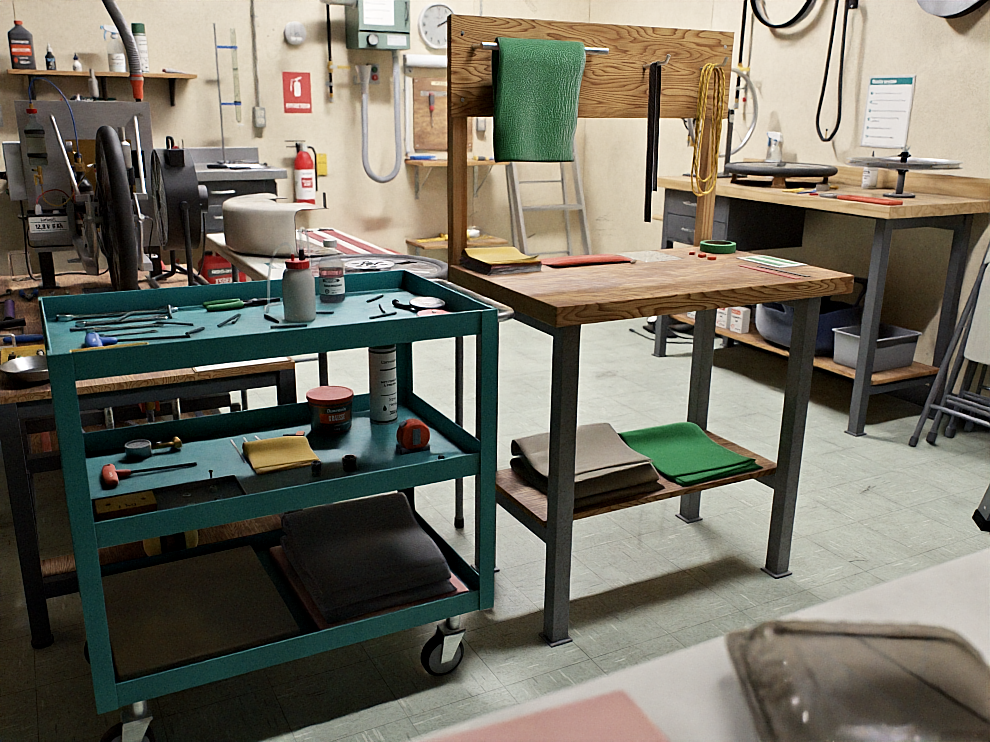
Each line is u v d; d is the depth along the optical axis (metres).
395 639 2.144
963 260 3.535
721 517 2.804
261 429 2.079
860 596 0.947
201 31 4.661
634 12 5.280
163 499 1.703
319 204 5.194
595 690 0.789
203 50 4.690
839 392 4.050
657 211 5.322
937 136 3.653
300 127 5.027
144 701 1.690
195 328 1.764
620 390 4.032
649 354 4.620
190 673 1.669
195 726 1.837
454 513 2.804
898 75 3.772
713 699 0.780
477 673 2.021
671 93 2.416
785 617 0.907
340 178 5.211
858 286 4.096
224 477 1.779
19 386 1.975
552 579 2.085
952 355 3.717
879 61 3.850
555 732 0.699
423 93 5.286
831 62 4.073
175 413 2.452
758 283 2.084
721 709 0.767
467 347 4.701
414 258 2.718
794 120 4.307
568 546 2.069
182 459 1.900
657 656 2.093
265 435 2.042
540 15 5.527
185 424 2.012
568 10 5.606
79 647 2.094
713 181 2.579
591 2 5.646
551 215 5.943
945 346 3.627
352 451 1.957
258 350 1.566
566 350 1.919
